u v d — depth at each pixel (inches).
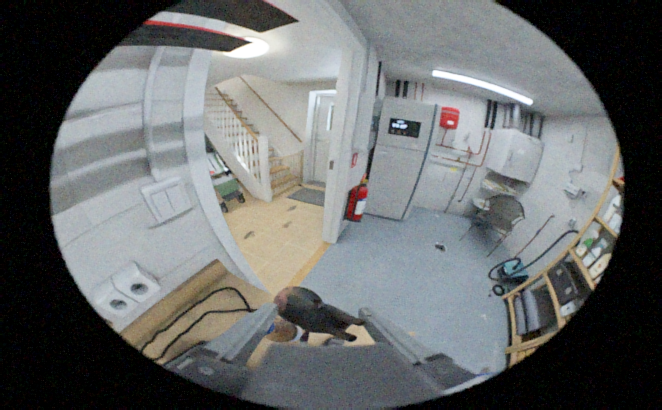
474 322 21.76
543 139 37.80
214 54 27.59
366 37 25.83
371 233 71.15
